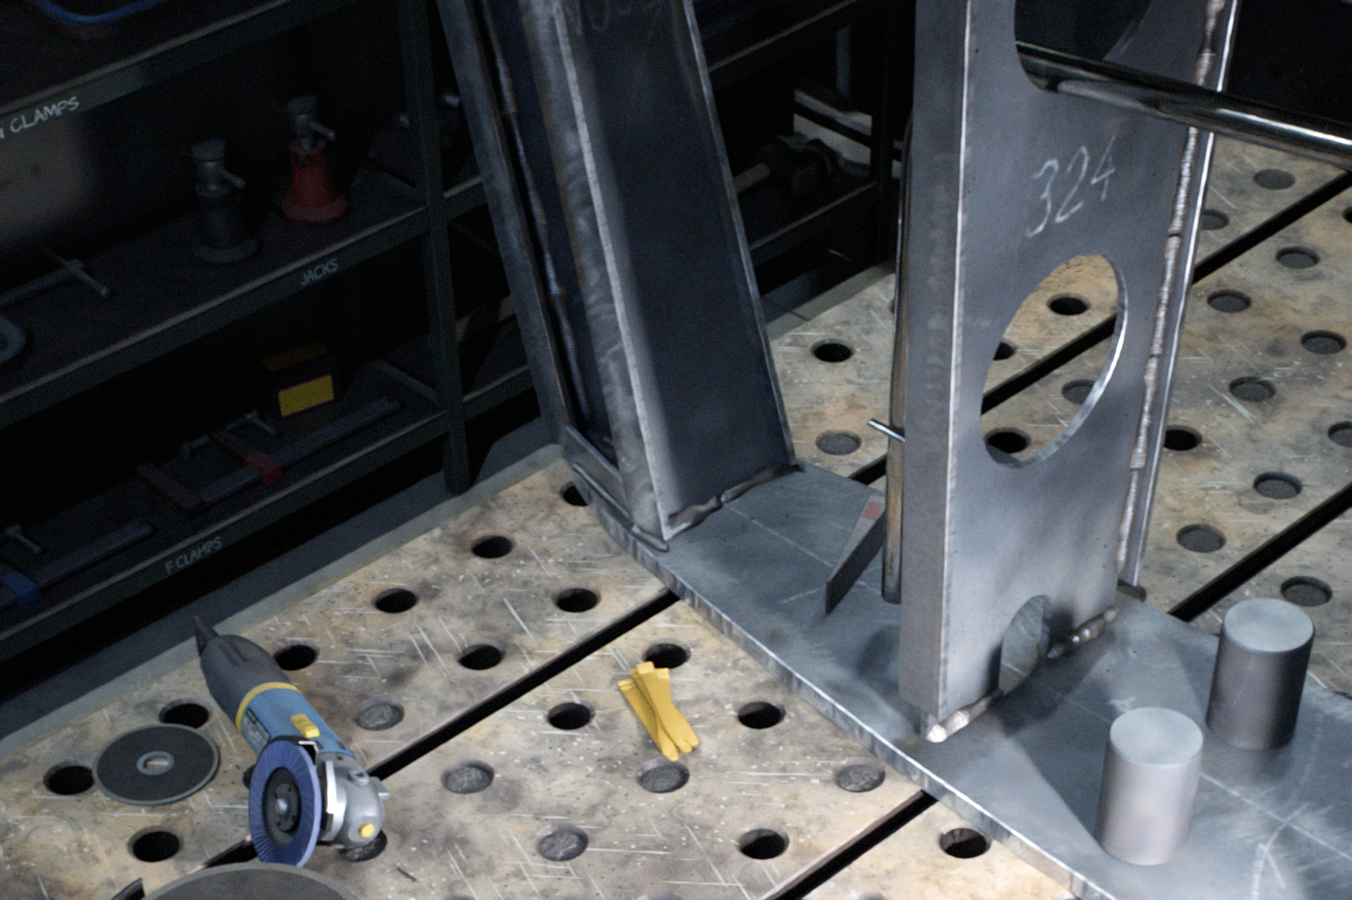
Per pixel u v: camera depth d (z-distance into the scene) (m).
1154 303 2.252
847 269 4.549
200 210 3.573
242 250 3.596
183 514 3.743
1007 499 2.237
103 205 3.651
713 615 2.501
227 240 3.583
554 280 2.625
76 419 3.795
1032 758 2.324
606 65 2.385
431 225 3.741
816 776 2.347
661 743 2.371
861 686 2.402
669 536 2.561
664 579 2.556
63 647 3.770
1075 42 4.302
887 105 4.361
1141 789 2.161
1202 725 2.354
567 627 2.514
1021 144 1.993
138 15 3.310
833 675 2.415
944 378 2.054
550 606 2.539
